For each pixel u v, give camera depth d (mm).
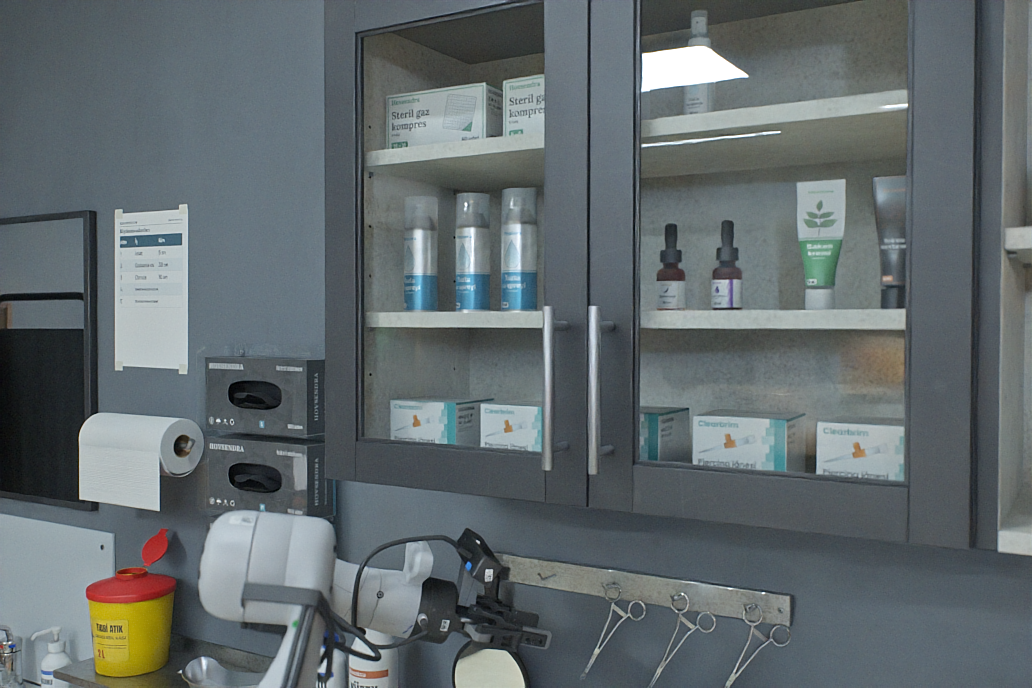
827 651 1215
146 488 1692
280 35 1677
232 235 1746
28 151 2058
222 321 1764
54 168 2013
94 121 1942
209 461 1678
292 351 1676
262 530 811
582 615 1393
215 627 1787
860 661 1195
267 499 1607
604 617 1375
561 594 1410
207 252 1781
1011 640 1108
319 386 1583
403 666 1563
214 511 1783
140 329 1880
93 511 1966
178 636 1828
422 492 1537
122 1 1892
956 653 1138
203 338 1790
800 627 1232
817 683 1222
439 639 1157
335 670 1509
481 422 1196
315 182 1642
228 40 1743
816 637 1222
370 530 1593
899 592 1170
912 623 1163
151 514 1874
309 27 1642
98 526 1959
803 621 1230
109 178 1921
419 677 1546
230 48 1741
